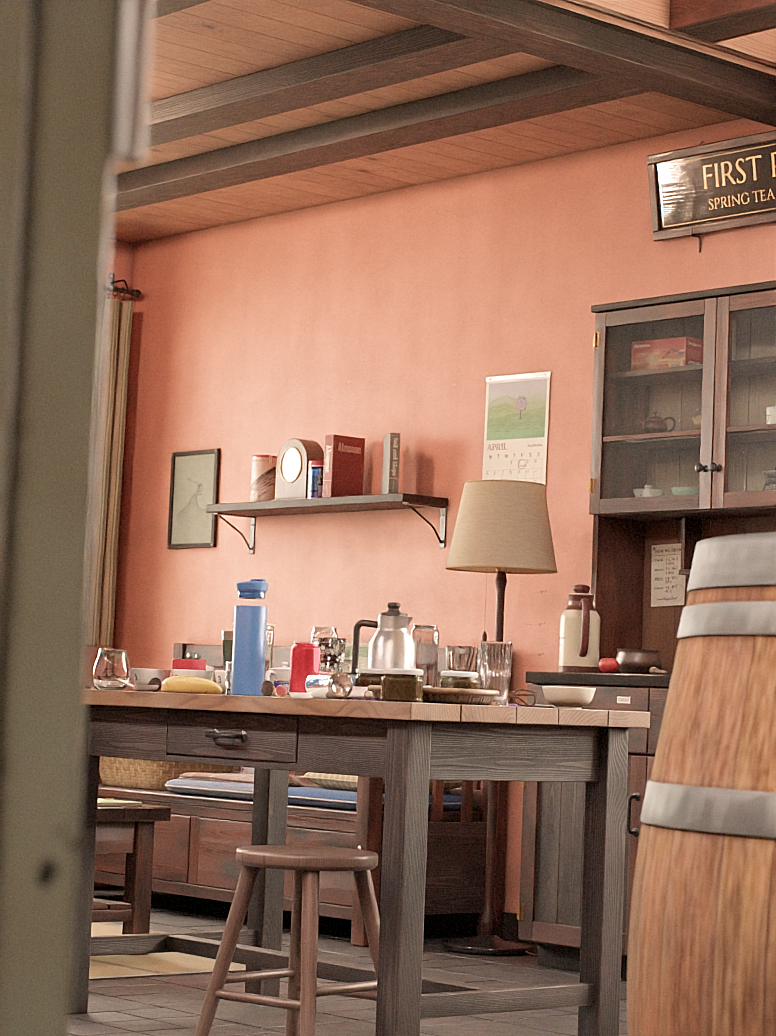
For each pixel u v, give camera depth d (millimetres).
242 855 4758
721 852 2384
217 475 9023
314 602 8539
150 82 7036
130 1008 5655
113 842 6739
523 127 7404
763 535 2444
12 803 736
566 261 7707
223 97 6983
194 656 8953
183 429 9231
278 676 5500
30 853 740
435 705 4682
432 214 8224
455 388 8062
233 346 9030
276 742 5030
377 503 8025
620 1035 5526
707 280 7239
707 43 6462
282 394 8778
